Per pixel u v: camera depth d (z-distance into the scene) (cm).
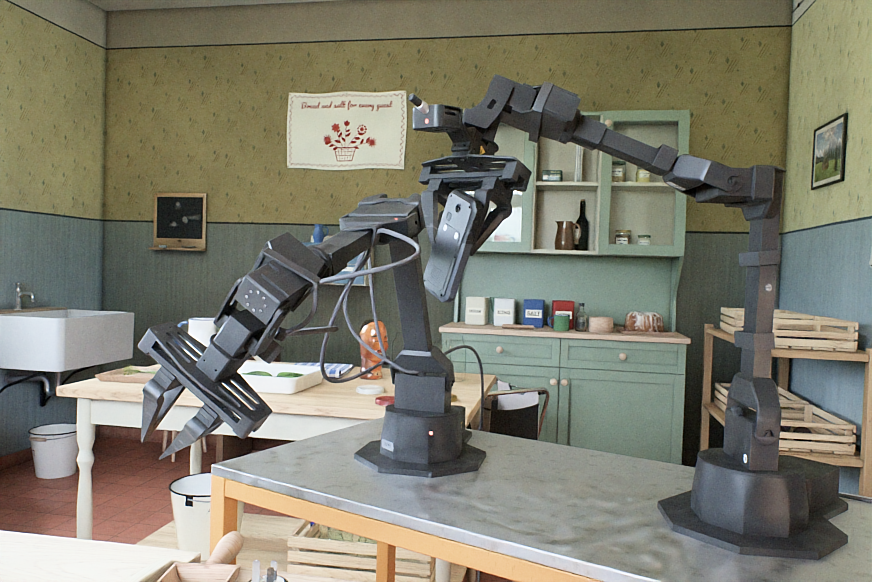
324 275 77.4
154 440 437.6
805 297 326.2
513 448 121.3
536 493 96.8
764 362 84.5
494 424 274.0
